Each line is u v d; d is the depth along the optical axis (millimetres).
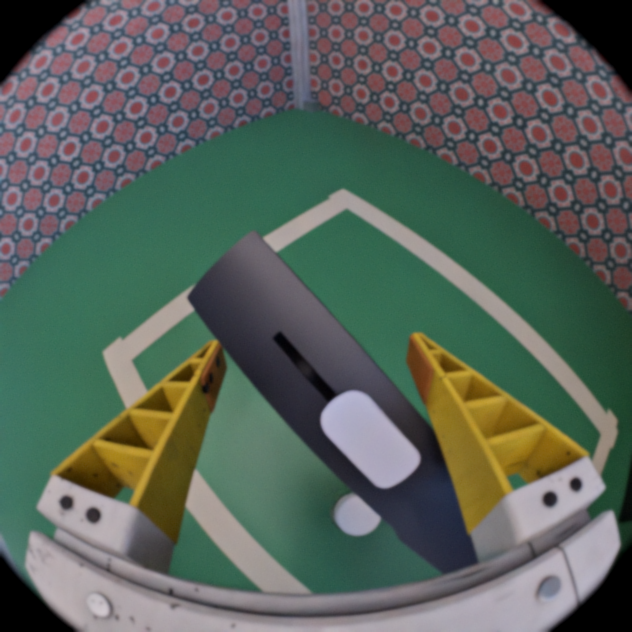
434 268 403
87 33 192
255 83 616
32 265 467
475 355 331
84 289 409
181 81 479
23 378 317
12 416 278
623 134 171
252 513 249
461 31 290
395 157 575
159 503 51
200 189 528
